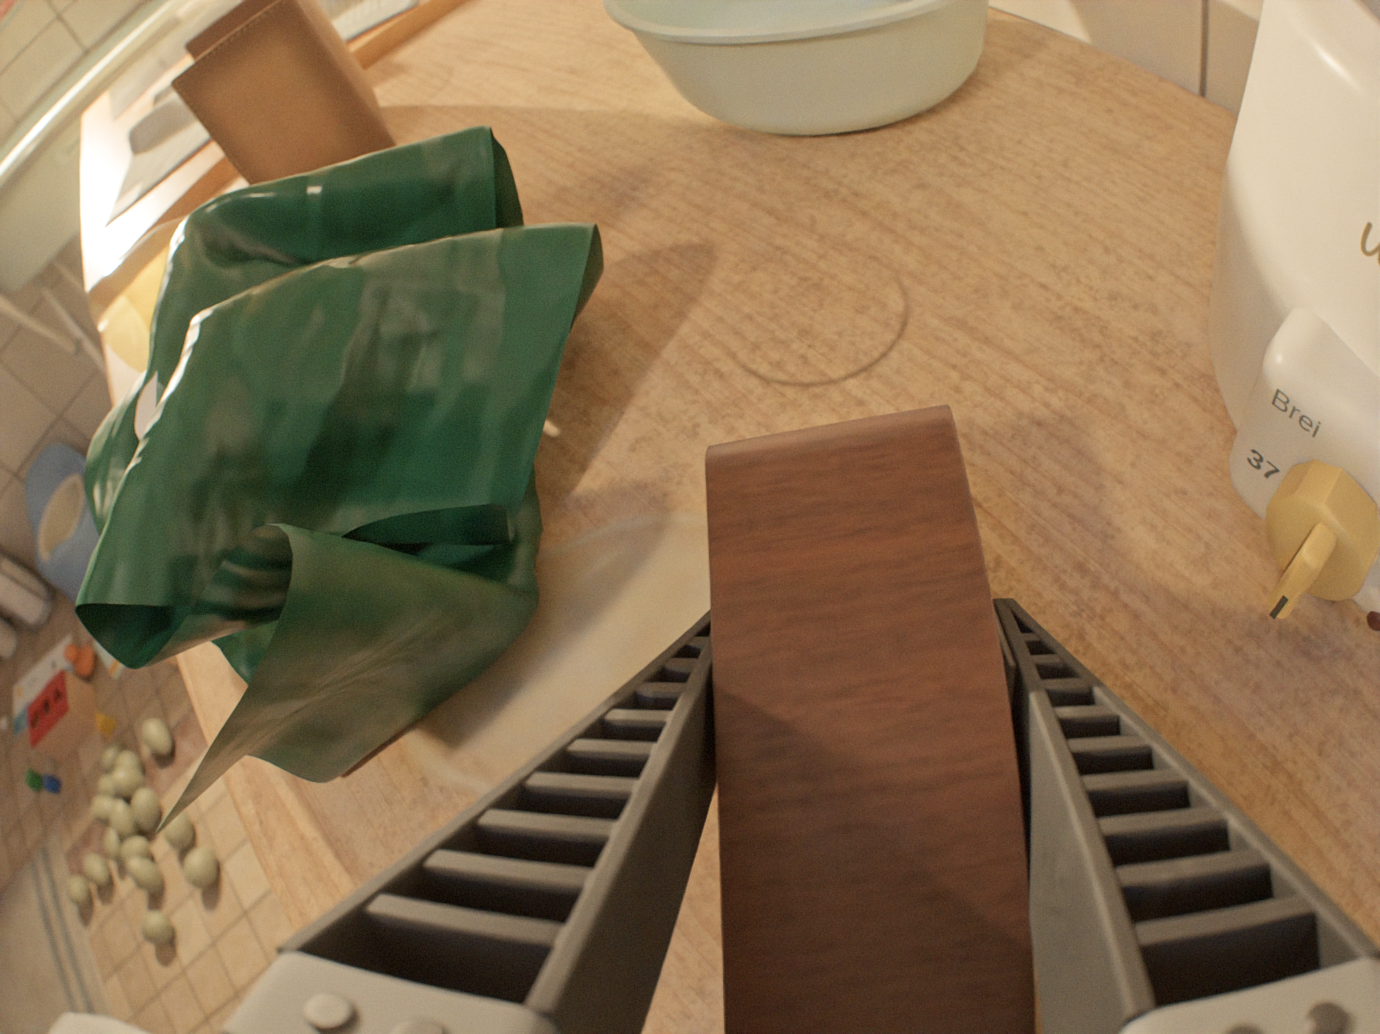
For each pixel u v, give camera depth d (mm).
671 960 170
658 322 255
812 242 253
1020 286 223
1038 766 97
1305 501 122
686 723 109
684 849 106
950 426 128
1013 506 195
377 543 197
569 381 255
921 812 104
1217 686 159
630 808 89
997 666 109
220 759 140
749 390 233
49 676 1554
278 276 184
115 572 152
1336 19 82
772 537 129
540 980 63
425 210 224
